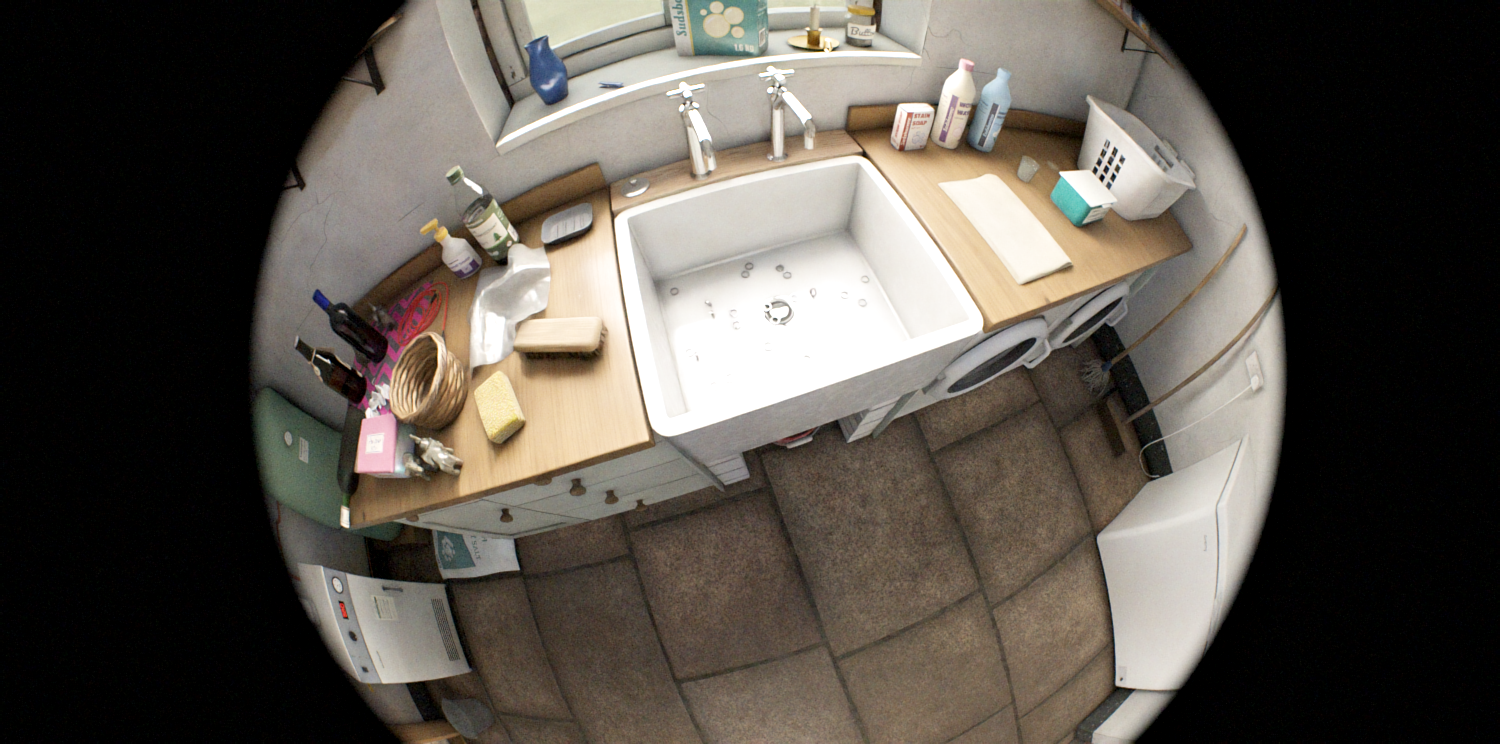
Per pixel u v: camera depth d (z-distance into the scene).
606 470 0.776
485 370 0.599
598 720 0.989
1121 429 1.296
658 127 0.710
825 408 0.704
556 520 1.102
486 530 1.015
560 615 1.181
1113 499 1.267
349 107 0.206
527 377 0.590
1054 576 1.169
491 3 0.359
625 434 0.548
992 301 0.629
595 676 1.080
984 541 1.268
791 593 1.234
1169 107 0.519
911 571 1.246
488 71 0.498
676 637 1.167
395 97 0.305
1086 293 0.672
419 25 0.195
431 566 1.207
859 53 0.654
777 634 1.172
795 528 1.330
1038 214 0.735
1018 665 1.024
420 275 0.706
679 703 1.051
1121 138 0.586
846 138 0.832
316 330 0.562
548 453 0.536
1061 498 1.304
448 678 0.949
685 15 0.557
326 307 0.403
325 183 0.293
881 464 1.414
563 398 0.573
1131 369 1.377
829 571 1.262
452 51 0.321
